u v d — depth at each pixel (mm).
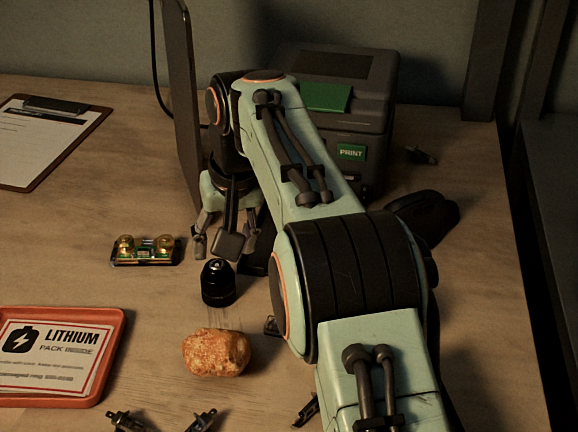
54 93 1205
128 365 745
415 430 299
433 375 310
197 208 932
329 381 309
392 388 299
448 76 1160
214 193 652
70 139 1084
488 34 1056
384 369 305
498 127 1201
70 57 1233
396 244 329
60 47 1225
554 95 1157
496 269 864
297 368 741
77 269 861
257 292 829
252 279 847
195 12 1155
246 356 708
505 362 751
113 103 1182
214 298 799
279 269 334
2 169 1019
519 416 699
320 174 393
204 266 794
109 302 817
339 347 312
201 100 1193
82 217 941
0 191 985
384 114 886
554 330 1274
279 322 342
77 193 983
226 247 592
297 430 683
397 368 310
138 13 1170
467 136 1105
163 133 1109
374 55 1000
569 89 1148
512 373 739
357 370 300
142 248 860
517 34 1108
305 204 375
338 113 895
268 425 687
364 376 298
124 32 1192
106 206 960
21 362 739
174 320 794
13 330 774
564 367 1209
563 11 1041
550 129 1120
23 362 739
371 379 299
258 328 785
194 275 852
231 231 588
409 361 311
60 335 767
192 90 803
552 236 914
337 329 315
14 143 1073
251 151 501
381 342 314
